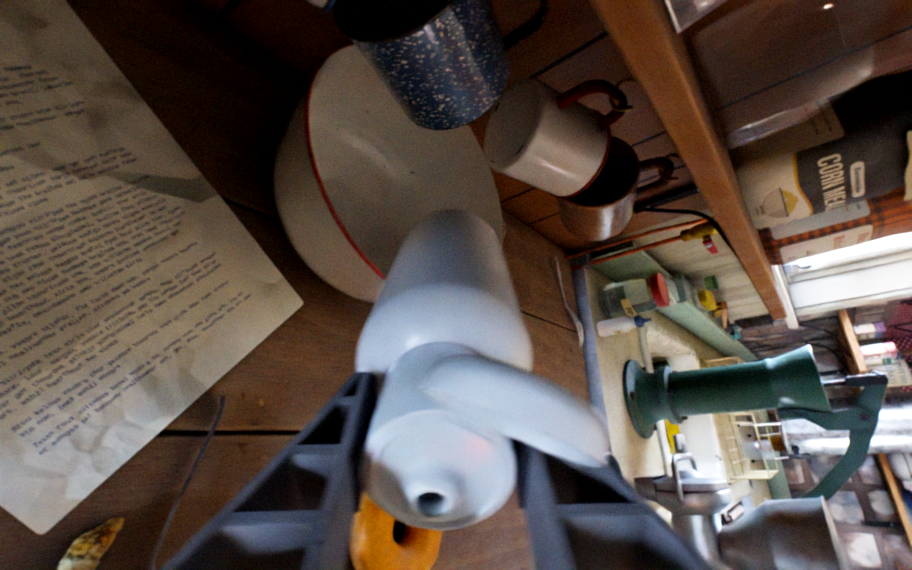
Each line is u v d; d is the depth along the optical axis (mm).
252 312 362
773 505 526
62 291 271
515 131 363
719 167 291
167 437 295
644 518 73
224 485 314
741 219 362
